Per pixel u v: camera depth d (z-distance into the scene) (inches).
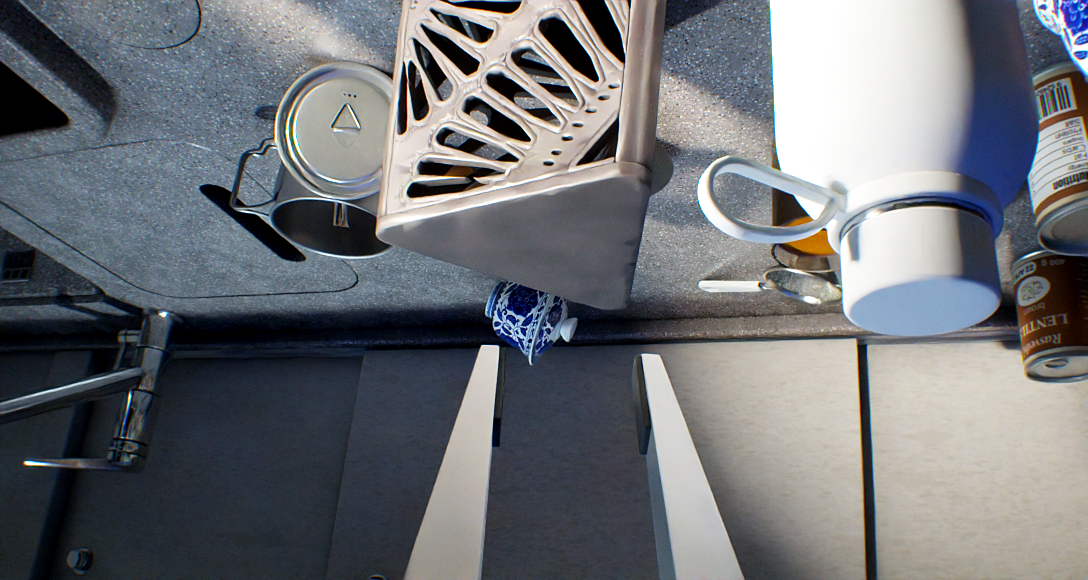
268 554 42.91
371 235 28.59
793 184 10.37
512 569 38.20
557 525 38.46
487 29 20.65
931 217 9.74
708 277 36.09
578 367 41.36
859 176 10.23
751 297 37.49
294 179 25.73
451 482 8.11
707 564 7.41
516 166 15.75
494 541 38.98
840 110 10.17
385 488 41.63
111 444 42.67
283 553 42.70
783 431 37.28
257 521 43.88
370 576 39.90
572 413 40.48
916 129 9.73
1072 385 35.20
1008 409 35.62
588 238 16.59
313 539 42.55
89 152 31.19
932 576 33.85
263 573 42.55
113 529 46.25
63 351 51.39
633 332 40.60
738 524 36.20
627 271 17.75
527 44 16.79
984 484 34.69
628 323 40.86
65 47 25.30
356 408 43.96
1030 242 30.94
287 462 44.82
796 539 35.25
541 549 38.21
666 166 26.21
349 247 28.59
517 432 40.88
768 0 21.42
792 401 37.70
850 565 34.20
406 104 18.70
